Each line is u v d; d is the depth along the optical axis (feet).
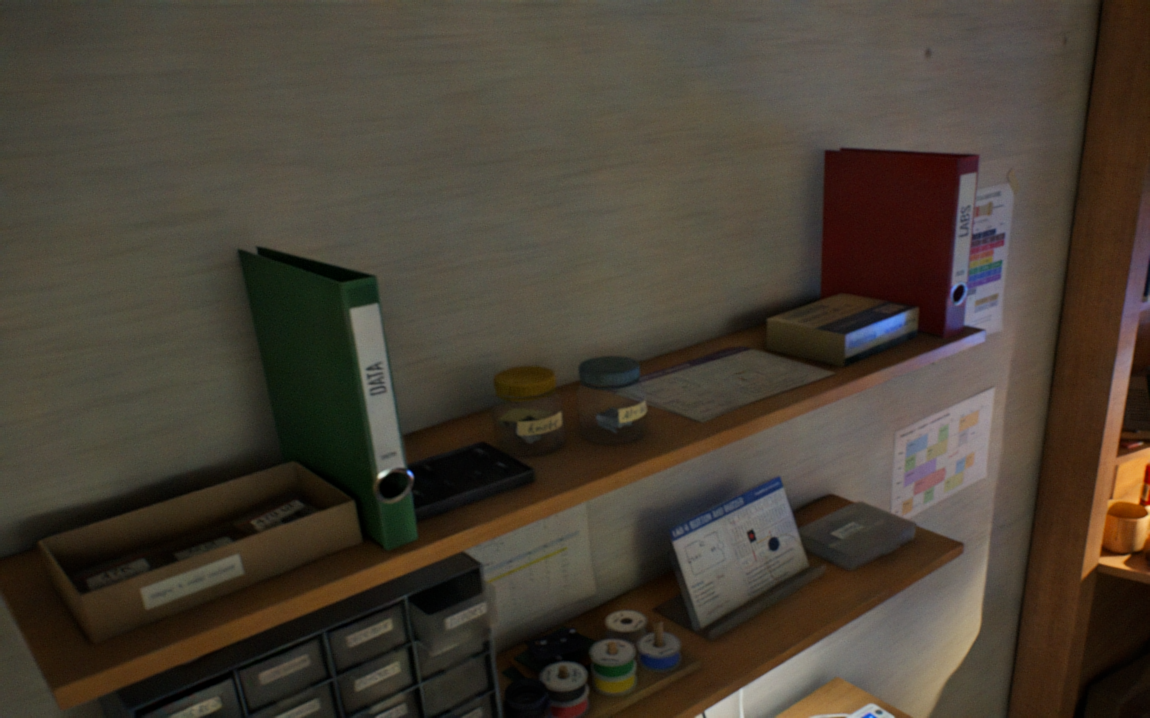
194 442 2.898
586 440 3.207
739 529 4.164
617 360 3.195
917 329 4.109
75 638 2.258
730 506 4.148
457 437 3.285
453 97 3.117
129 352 2.712
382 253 3.112
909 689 6.299
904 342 4.008
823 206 4.286
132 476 2.812
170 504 2.625
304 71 2.800
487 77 3.173
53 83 2.423
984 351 5.699
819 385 3.584
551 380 3.066
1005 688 7.291
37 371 2.580
